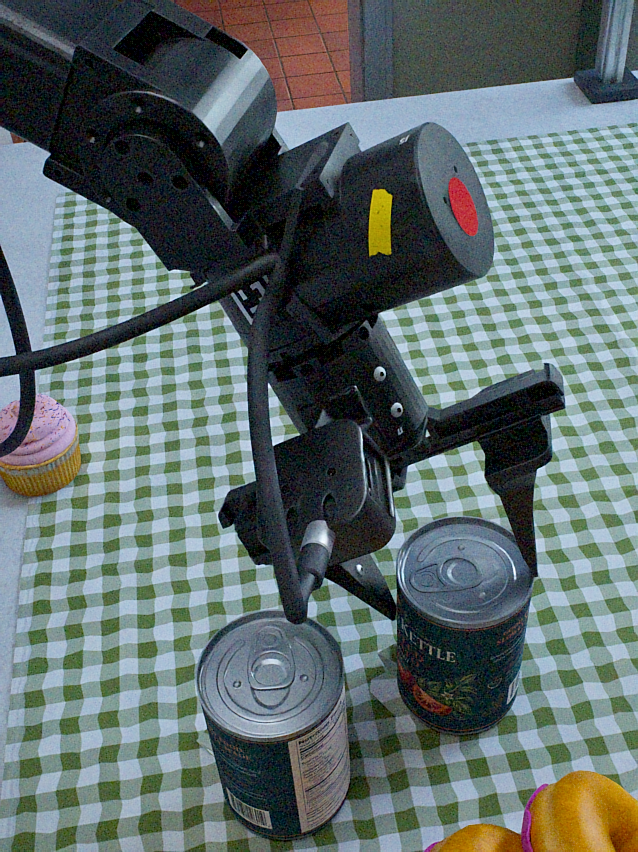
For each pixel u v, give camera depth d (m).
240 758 0.443
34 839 0.502
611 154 0.980
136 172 0.364
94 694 0.562
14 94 0.369
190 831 0.501
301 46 3.290
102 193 0.385
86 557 0.636
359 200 0.368
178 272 0.868
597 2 2.339
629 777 0.510
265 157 0.421
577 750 0.522
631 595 0.593
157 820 0.506
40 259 0.896
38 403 0.664
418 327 0.793
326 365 0.413
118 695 0.561
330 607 0.598
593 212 0.904
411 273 0.372
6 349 0.802
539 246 0.868
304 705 0.438
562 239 0.874
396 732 0.536
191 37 0.382
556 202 0.920
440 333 0.786
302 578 0.335
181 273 0.866
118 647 0.585
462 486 0.665
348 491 0.363
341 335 0.419
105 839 0.500
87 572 0.626
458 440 0.447
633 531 0.629
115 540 0.646
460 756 0.523
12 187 0.995
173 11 0.385
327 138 0.393
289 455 0.388
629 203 0.912
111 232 0.922
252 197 0.389
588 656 0.564
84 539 0.648
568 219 0.898
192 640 0.586
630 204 0.911
